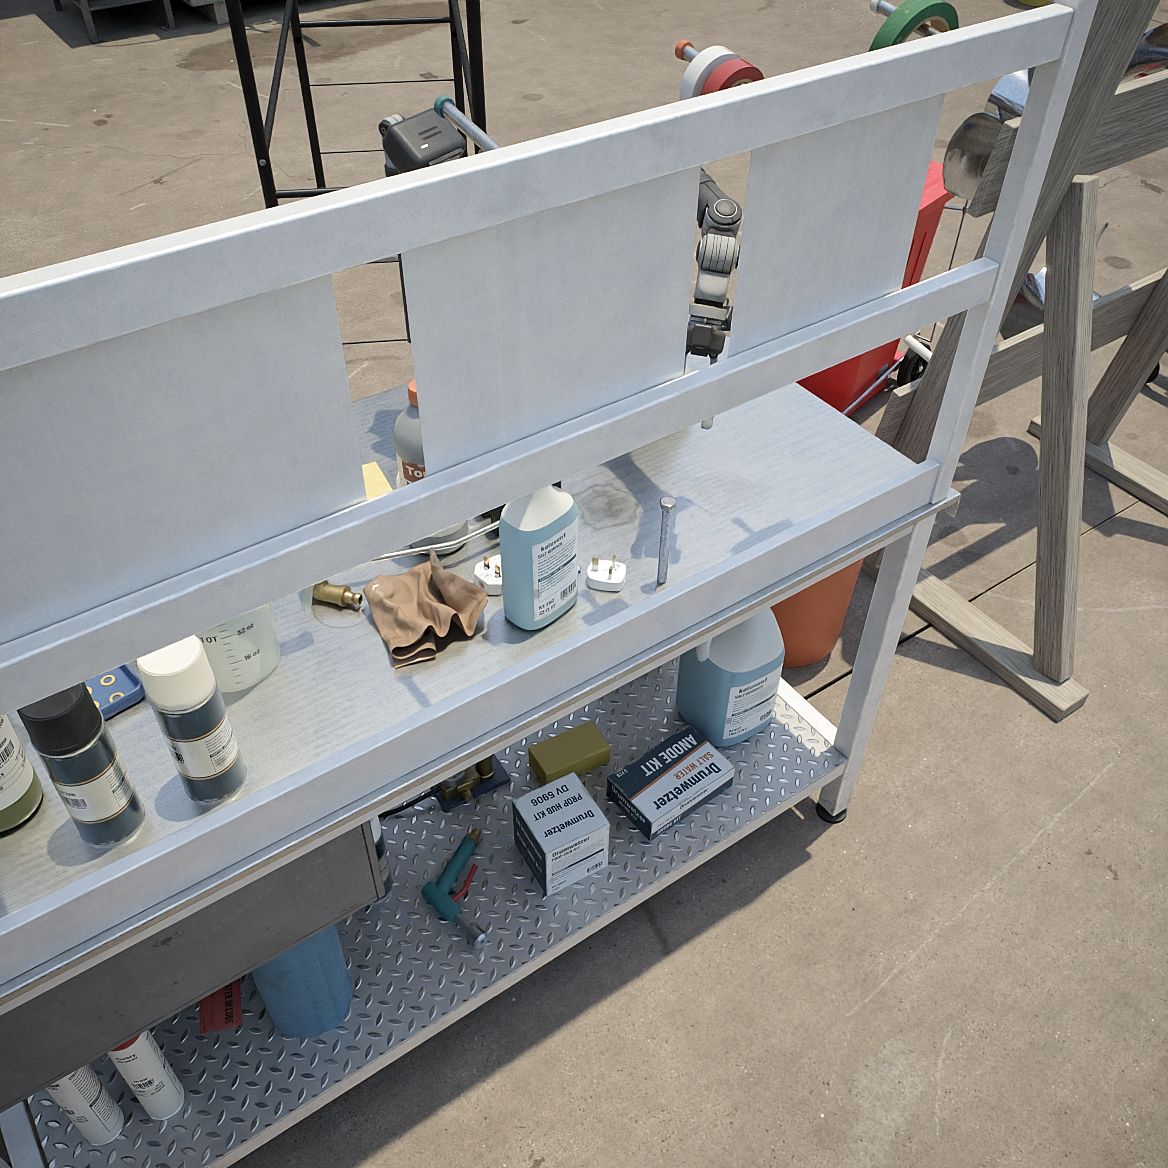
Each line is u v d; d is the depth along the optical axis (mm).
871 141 1093
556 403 1049
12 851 1140
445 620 1338
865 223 1161
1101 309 2546
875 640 1785
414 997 1654
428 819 1883
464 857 1806
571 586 1375
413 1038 1623
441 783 1887
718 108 923
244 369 834
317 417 898
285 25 3047
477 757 1295
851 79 993
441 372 946
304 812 1150
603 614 1400
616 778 1882
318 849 1299
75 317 713
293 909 1340
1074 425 2048
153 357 786
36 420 763
